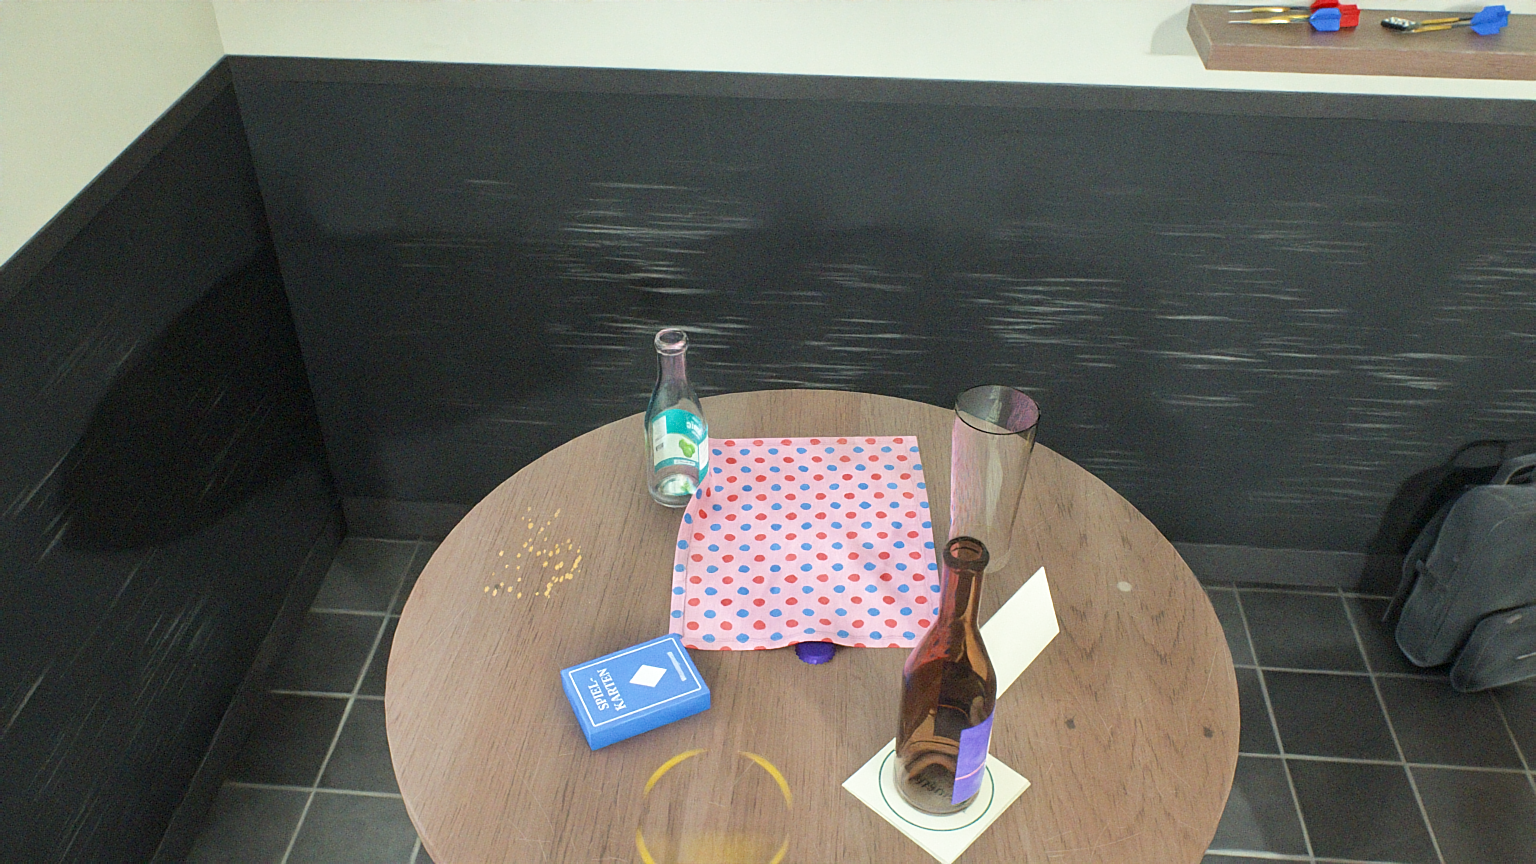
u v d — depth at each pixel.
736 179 2.180
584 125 2.143
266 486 2.349
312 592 2.563
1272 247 2.179
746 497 1.157
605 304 2.351
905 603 1.055
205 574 2.139
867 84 2.057
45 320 1.680
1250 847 2.136
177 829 2.078
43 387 1.683
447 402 2.515
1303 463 2.443
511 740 0.946
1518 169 2.063
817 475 1.182
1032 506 1.151
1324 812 2.191
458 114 2.148
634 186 2.203
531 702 0.974
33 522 1.676
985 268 2.245
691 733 0.951
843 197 2.185
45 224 1.668
